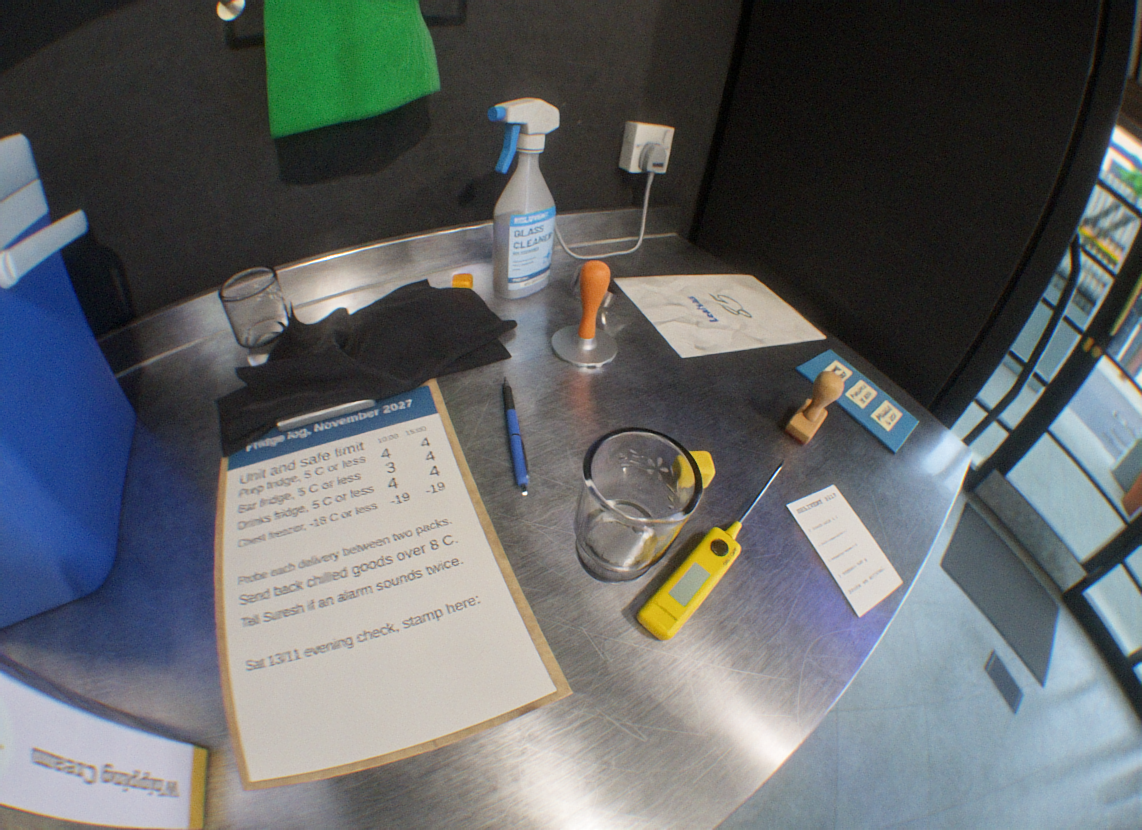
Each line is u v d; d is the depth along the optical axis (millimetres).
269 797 133
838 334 645
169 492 259
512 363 443
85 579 161
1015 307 373
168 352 382
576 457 362
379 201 486
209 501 266
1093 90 149
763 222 694
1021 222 325
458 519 298
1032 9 156
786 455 394
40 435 135
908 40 336
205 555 233
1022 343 2730
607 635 254
